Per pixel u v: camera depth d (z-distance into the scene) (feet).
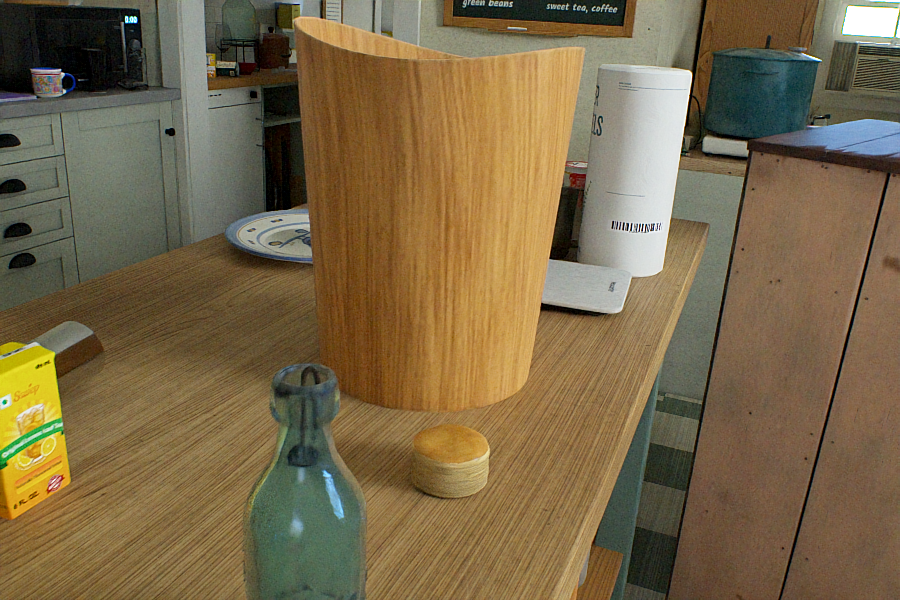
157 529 1.681
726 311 4.627
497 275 2.123
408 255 2.050
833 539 4.475
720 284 8.484
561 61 1.983
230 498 1.802
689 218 8.401
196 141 10.291
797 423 4.475
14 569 1.536
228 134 11.837
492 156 1.966
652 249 3.515
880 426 4.160
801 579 4.667
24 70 8.636
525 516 1.799
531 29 7.963
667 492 7.152
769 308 4.442
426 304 2.103
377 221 2.035
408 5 8.397
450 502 1.835
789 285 4.334
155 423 2.103
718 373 4.751
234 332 2.715
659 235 3.512
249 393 2.295
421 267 2.060
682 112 3.350
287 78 12.831
